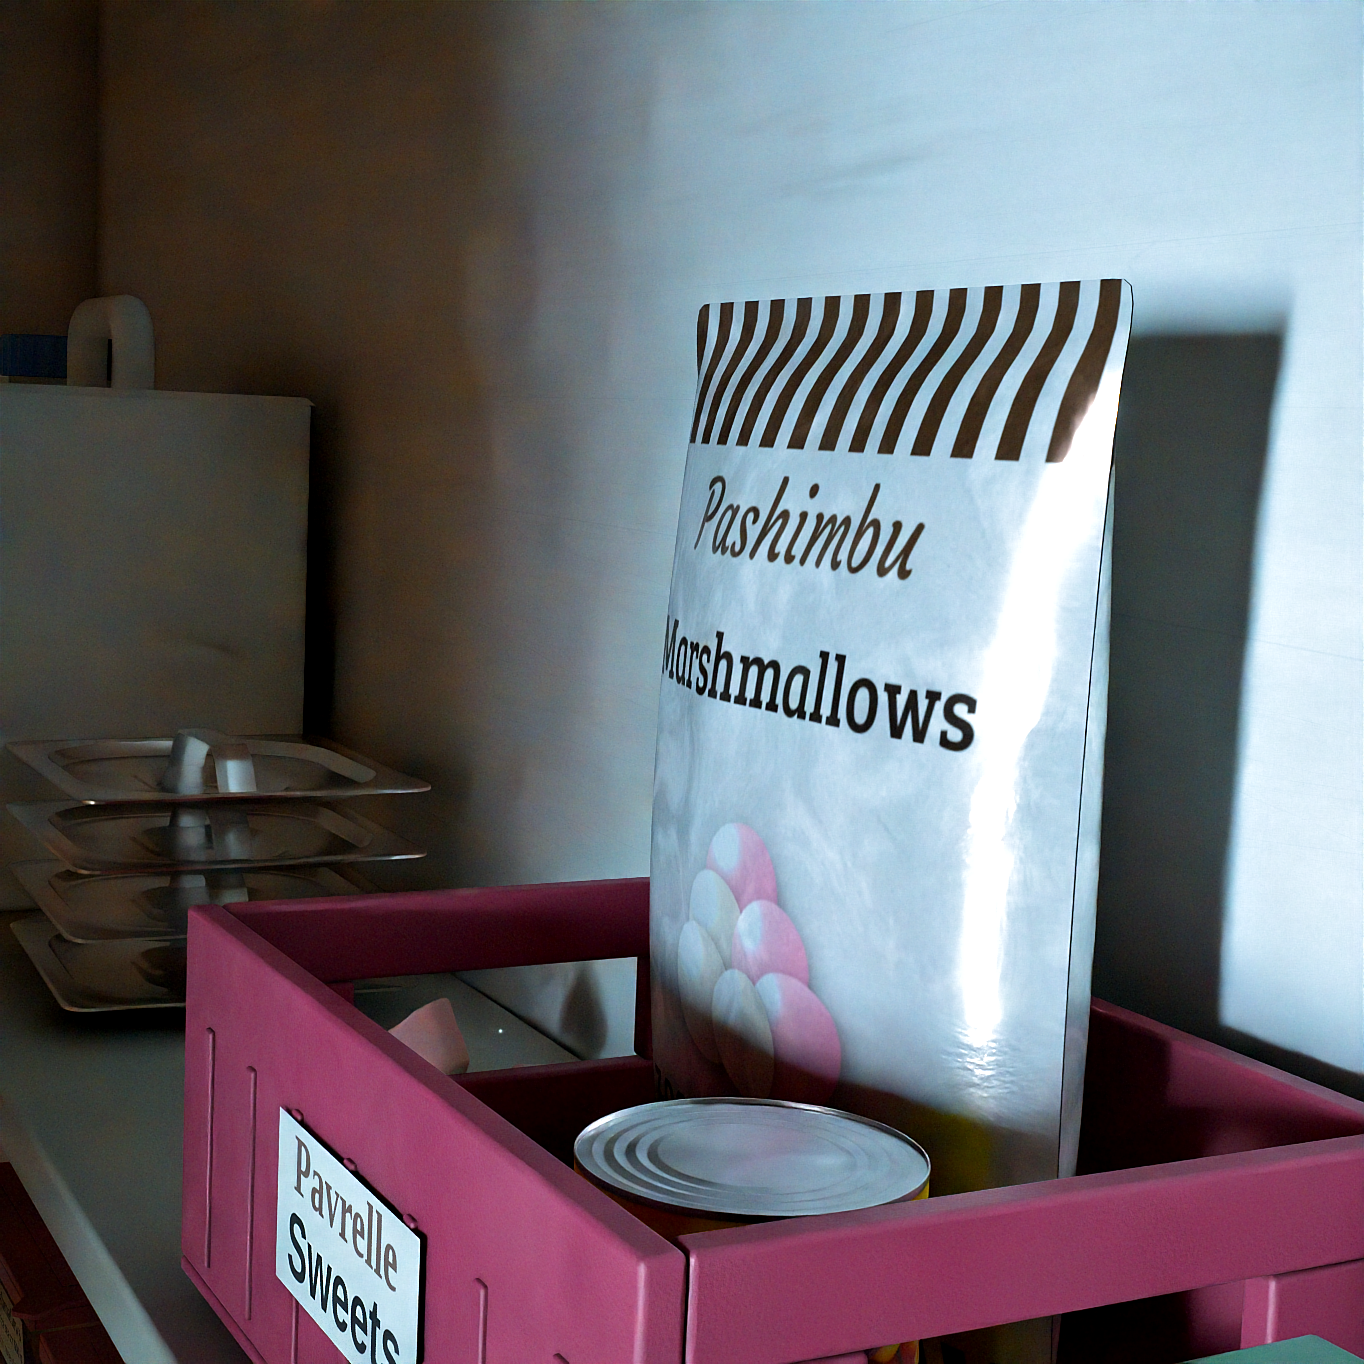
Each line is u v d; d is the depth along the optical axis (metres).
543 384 0.964
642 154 0.873
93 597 1.149
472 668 1.044
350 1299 0.520
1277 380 0.552
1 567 1.124
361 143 1.178
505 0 0.997
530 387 0.977
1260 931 0.560
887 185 0.712
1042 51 0.637
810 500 0.555
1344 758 0.533
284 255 1.306
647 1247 0.395
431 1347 0.480
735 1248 0.398
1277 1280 0.463
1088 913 0.506
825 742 0.534
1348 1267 0.472
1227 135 0.567
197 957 0.641
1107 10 0.610
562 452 0.947
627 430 0.889
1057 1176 0.538
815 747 0.537
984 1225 0.424
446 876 1.079
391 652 1.147
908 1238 0.416
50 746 1.038
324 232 1.238
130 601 1.158
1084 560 0.487
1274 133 0.552
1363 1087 0.528
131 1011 0.972
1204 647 0.577
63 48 1.735
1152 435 0.595
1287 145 0.548
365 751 1.186
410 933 0.675
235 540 1.182
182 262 1.520
